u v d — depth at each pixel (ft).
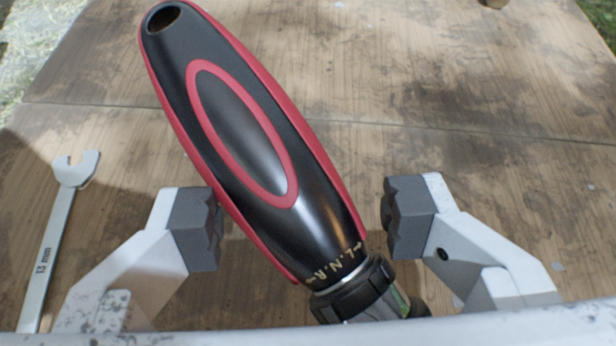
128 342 0.178
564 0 1.474
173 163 0.876
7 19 5.693
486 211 0.850
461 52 1.192
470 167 0.921
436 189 0.297
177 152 0.895
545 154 0.963
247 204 0.299
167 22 0.343
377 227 0.811
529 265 0.230
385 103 1.031
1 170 0.835
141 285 0.260
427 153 0.938
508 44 1.242
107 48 1.105
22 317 0.640
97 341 0.178
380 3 1.329
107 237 0.760
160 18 0.331
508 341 0.168
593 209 0.870
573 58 1.230
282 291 0.720
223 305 0.698
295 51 1.138
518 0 1.430
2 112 4.533
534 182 0.906
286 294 0.717
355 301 0.283
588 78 1.172
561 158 0.958
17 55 5.179
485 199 0.869
